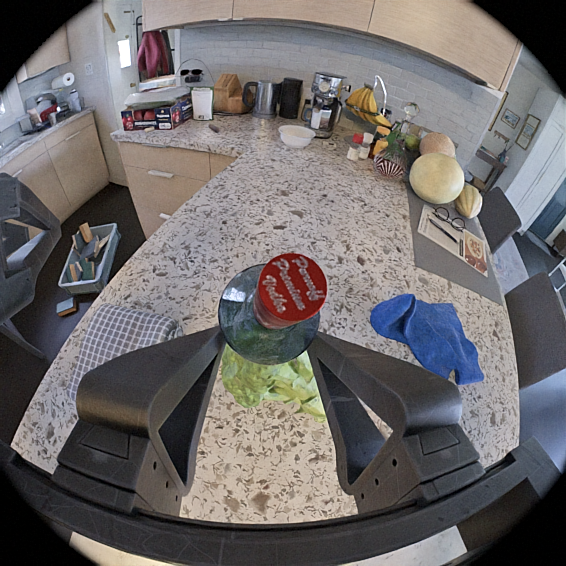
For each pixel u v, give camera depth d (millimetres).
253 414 327
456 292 523
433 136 765
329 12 519
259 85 944
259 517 234
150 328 314
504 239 798
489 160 2546
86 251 1448
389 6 428
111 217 1811
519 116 1954
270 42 874
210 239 522
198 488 249
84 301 1316
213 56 994
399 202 728
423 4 370
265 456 291
